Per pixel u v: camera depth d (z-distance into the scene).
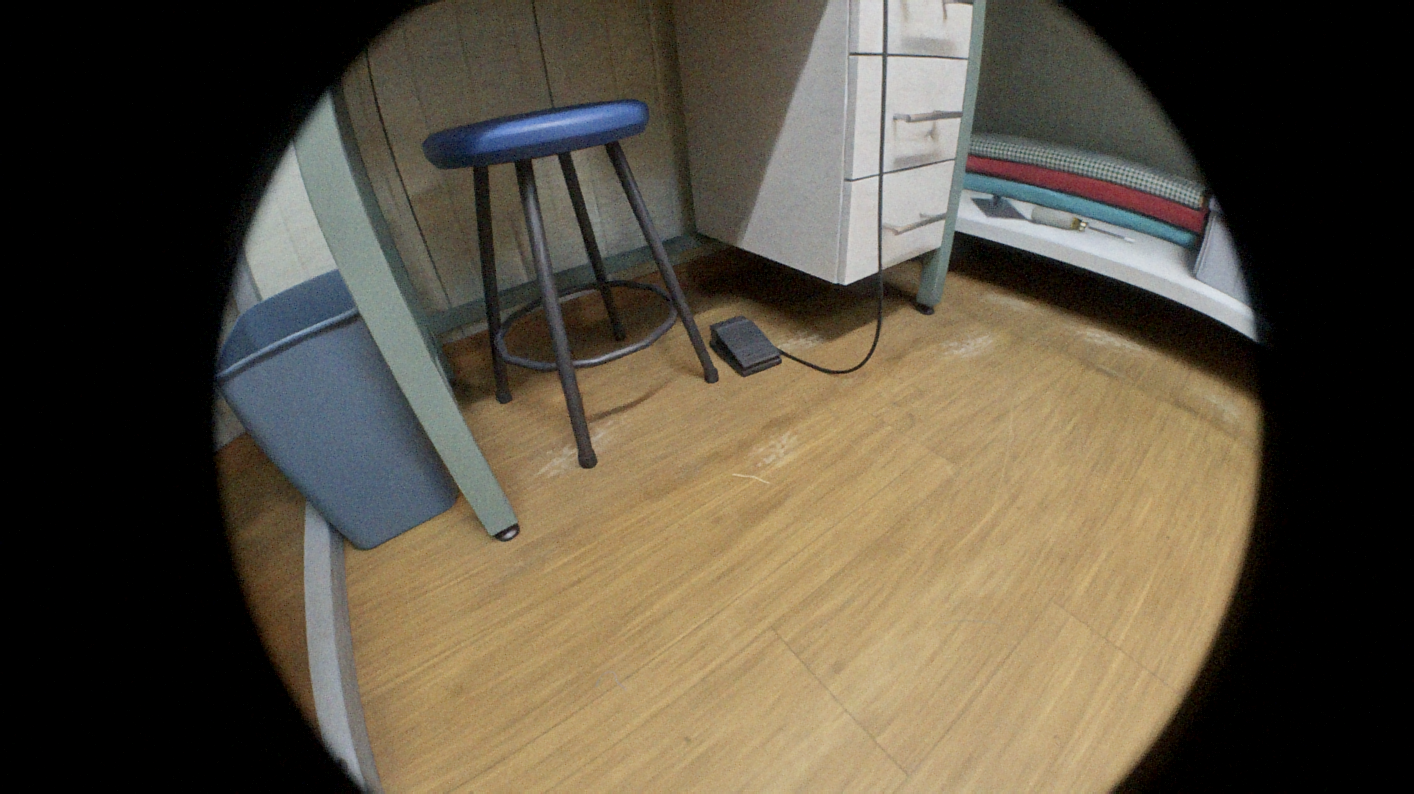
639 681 0.450
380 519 0.579
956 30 0.647
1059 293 1.083
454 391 0.897
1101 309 1.011
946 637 0.463
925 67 0.648
